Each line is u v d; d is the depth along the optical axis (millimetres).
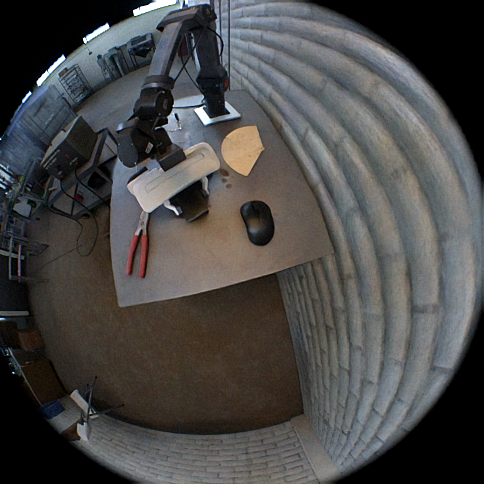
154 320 1099
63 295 1093
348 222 329
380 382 184
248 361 1044
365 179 232
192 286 333
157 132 223
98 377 918
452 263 60
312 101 263
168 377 997
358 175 247
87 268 1166
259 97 502
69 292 1106
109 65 1522
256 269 341
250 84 512
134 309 1111
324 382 534
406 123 78
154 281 334
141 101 161
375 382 203
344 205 325
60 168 585
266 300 1139
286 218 363
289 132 440
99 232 1236
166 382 984
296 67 216
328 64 130
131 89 1922
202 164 307
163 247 349
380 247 238
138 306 1117
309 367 741
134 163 210
